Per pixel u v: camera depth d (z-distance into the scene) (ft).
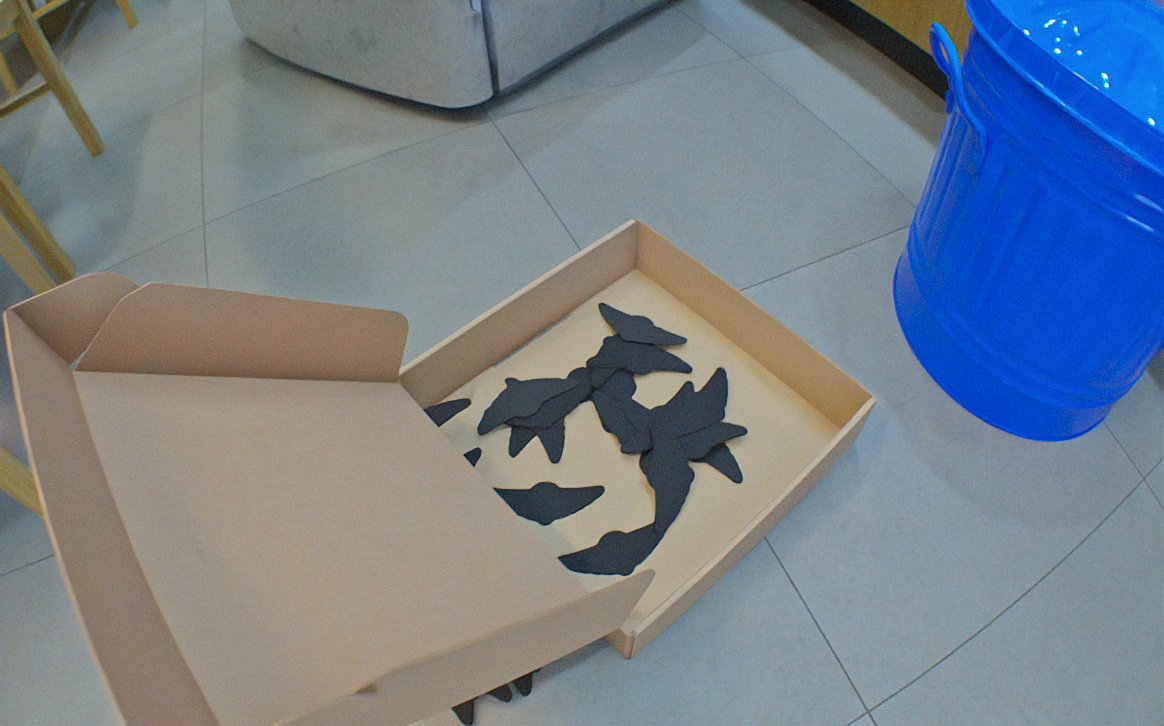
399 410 1.937
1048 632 1.666
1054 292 1.627
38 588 1.945
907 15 3.015
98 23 5.254
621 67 3.545
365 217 2.931
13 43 5.665
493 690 1.736
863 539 1.941
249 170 3.245
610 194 2.908
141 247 2.979
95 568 0.832
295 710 0.943
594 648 1.823
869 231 2.709
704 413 2.178
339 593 1.225
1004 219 1.672
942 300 2.075
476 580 1.482
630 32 3.798
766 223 2.758
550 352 2.419
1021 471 2.007
